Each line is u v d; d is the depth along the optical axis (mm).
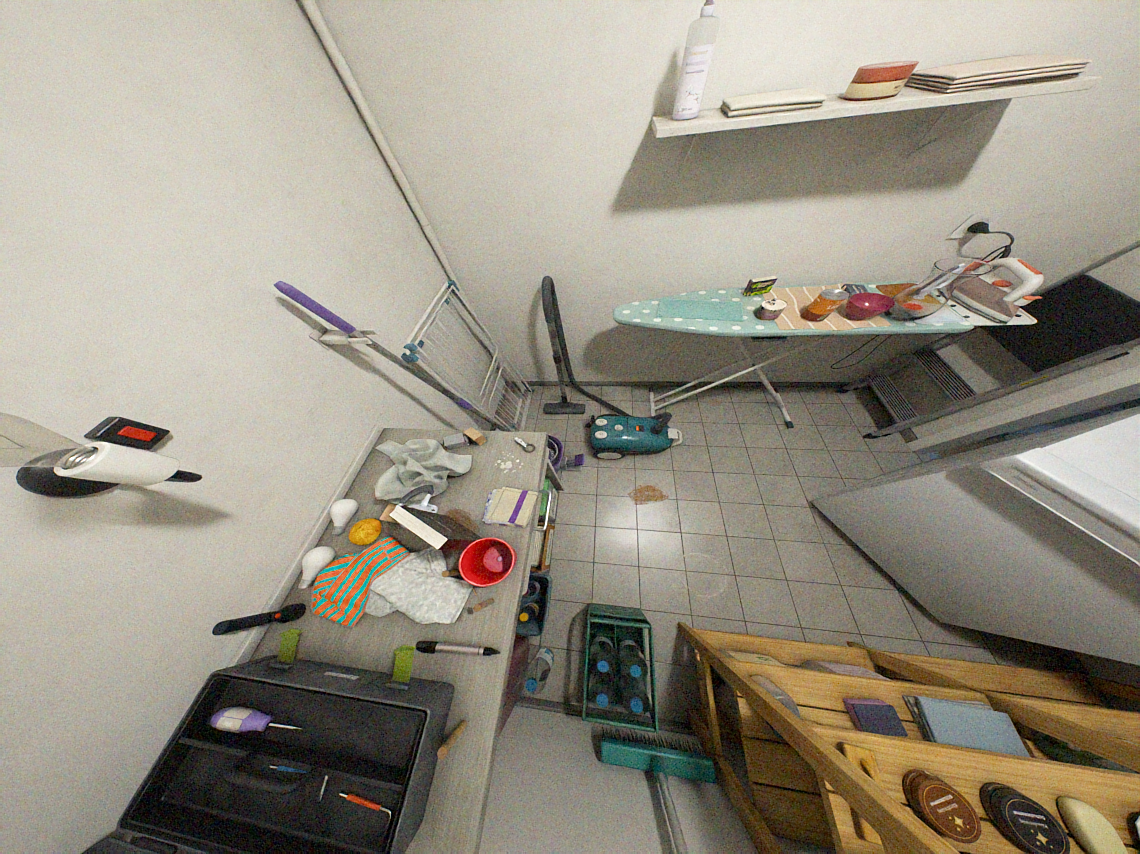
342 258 764
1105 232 925
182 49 467
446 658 550
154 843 384
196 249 492
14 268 342
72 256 378
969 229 933
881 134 758
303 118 653
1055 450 671
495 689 517
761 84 695
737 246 1059
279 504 637
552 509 1373
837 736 492
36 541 362
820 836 615
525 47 671
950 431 1360
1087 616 715
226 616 553
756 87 700
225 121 522
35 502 360
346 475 789
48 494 362
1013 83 573
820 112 618
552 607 1272
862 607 1165
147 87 433
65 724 387
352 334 688
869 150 789
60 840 387
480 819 434
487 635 565
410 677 532
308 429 694
